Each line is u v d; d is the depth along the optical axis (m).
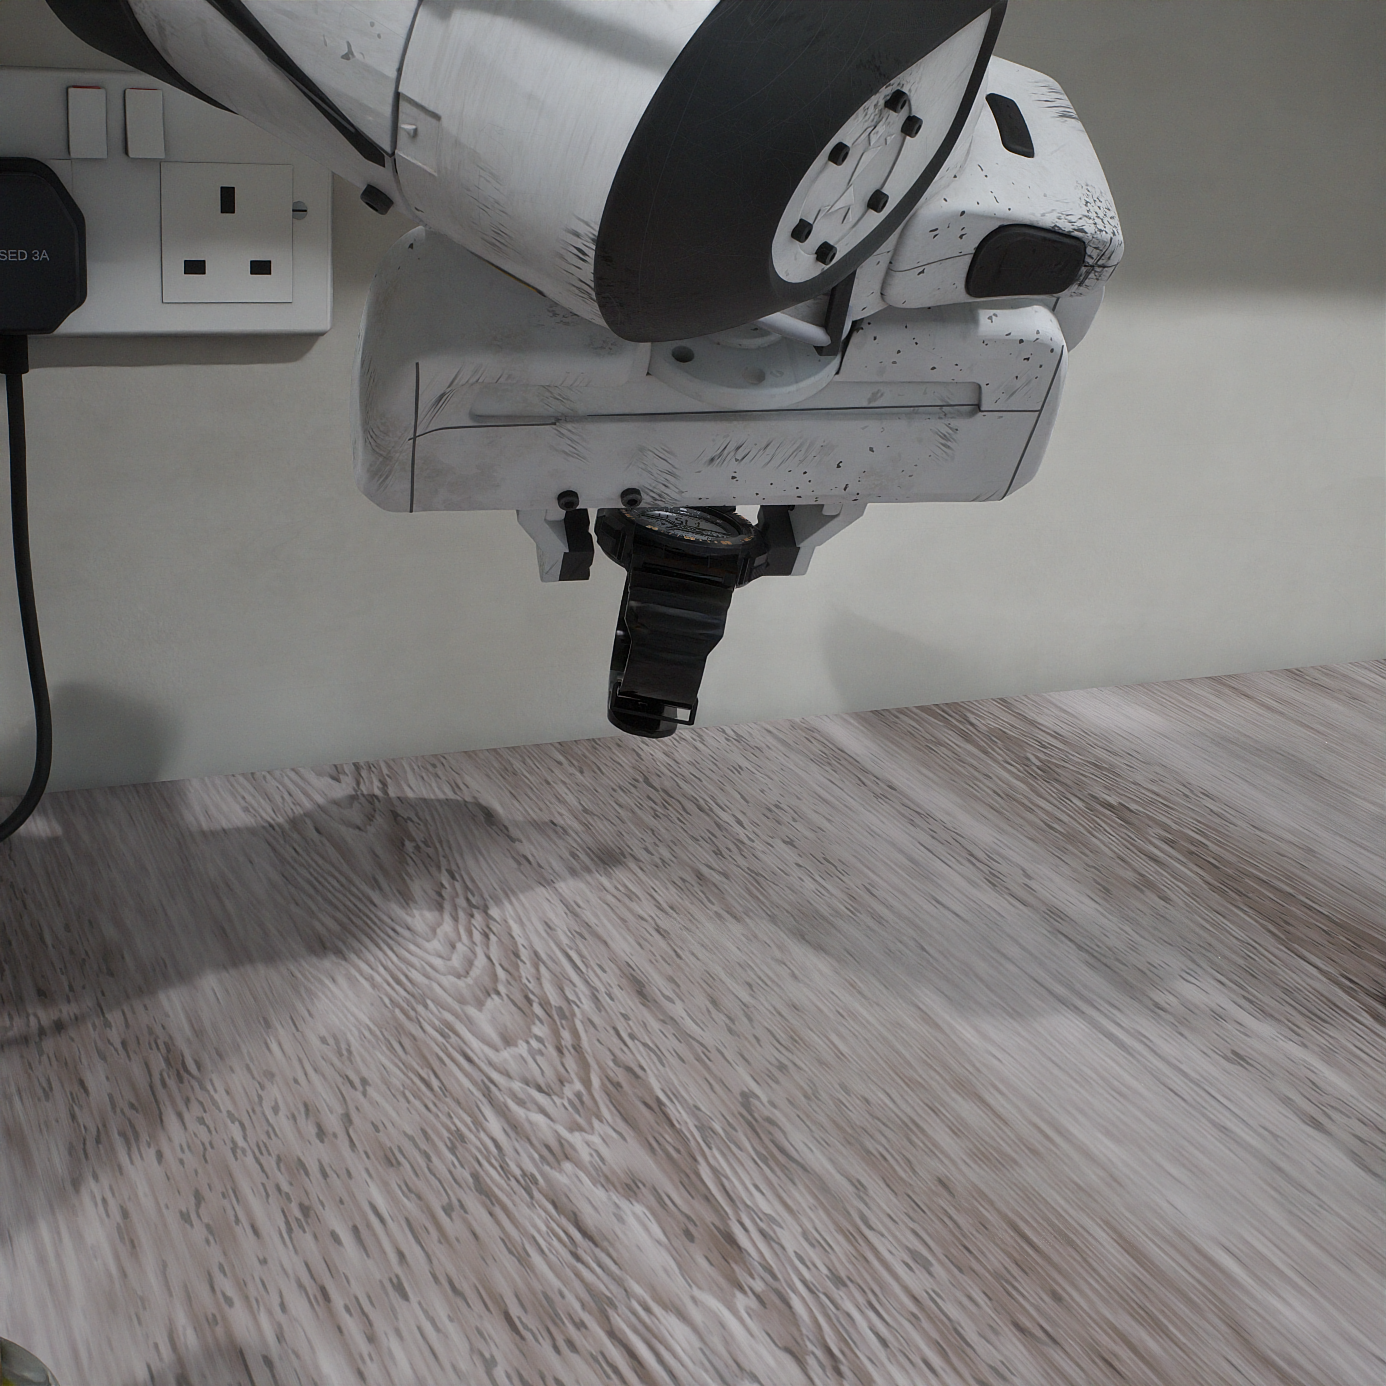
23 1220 0.440
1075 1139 0.505
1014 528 0.830
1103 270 0.479
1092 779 0.753
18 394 0.613
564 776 0.717
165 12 0.350
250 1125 0.484
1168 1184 0.488
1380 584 0.937
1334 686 0.886
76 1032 0.520
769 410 0.529
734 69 0.310
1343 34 0.816
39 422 0.642
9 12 0.595
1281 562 0.904
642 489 0.544
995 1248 0.457
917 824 0.698
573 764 0.729
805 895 0.635
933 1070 0.534
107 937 0.573
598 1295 0.430
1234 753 0.792
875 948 0.602
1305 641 0.928
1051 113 0.490
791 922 0.615
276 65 0.340
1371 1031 0.572
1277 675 0.895
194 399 0.661
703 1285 0.436
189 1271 0.427
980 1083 0.529
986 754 0.770
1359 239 0.858
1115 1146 0.503
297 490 0.688
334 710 0.723
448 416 0.505
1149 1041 0.558
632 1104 0.507
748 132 0.316
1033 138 0.478
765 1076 0.525
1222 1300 0.443
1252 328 0.849
